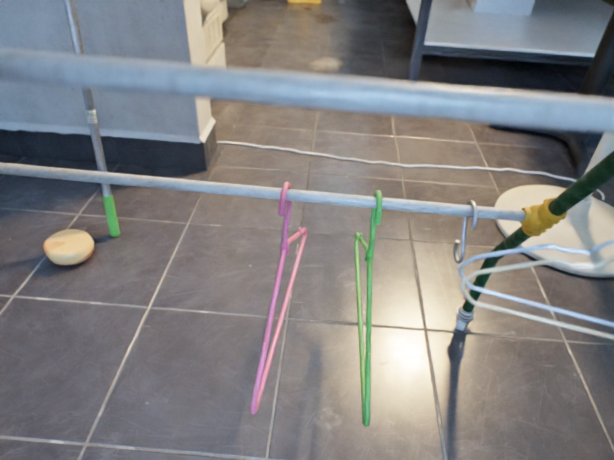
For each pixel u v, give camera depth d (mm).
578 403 863
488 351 946
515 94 220
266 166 1474
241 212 1274
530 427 820
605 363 939
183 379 857
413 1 2429
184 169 1433
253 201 1318
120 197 1298
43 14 1178
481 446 787
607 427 828
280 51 2381
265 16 2905
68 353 887
